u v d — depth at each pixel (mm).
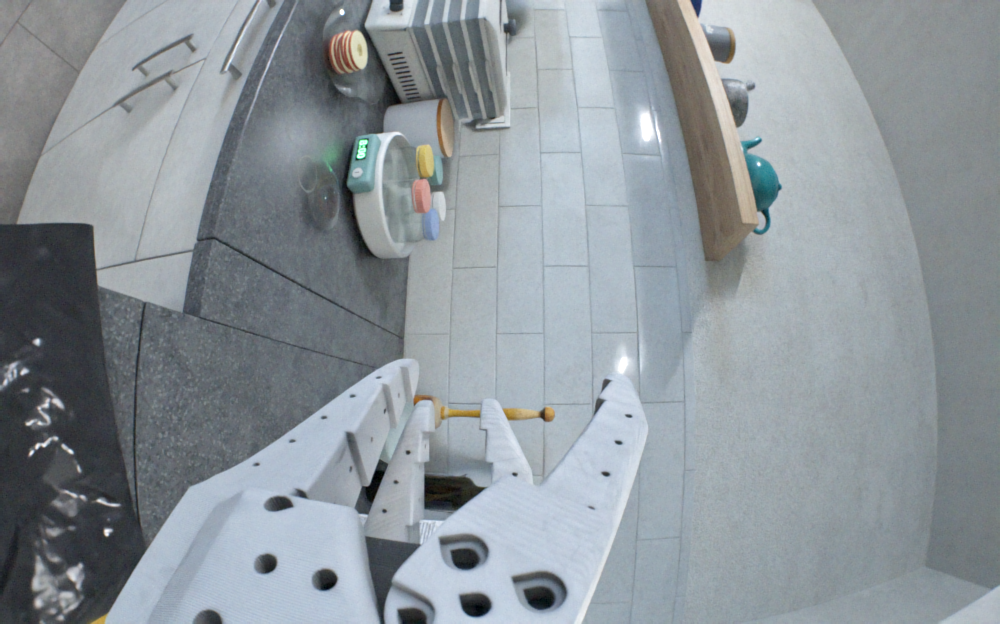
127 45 506
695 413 862
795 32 1020
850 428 809
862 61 903
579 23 1065
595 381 887
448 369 922
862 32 845
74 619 129
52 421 154
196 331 321
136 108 442
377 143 624
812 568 759
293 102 448
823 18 1024
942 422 747
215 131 398
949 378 733
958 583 523
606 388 101
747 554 791
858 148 927
